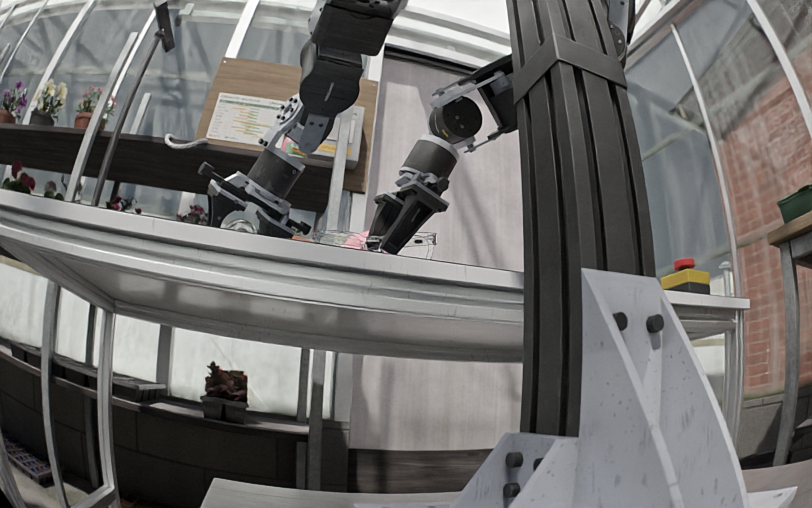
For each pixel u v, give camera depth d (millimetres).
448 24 2201
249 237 408
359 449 1534
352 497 351
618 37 468
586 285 229
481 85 539
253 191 531
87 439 1073
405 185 525
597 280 232
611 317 212
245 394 1067
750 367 2244
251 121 1666
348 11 432
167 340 1353
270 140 531
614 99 299
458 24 2196
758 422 1149
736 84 2614
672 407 209
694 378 199
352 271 443
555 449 202
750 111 2489
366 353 1021
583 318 226
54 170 1277
